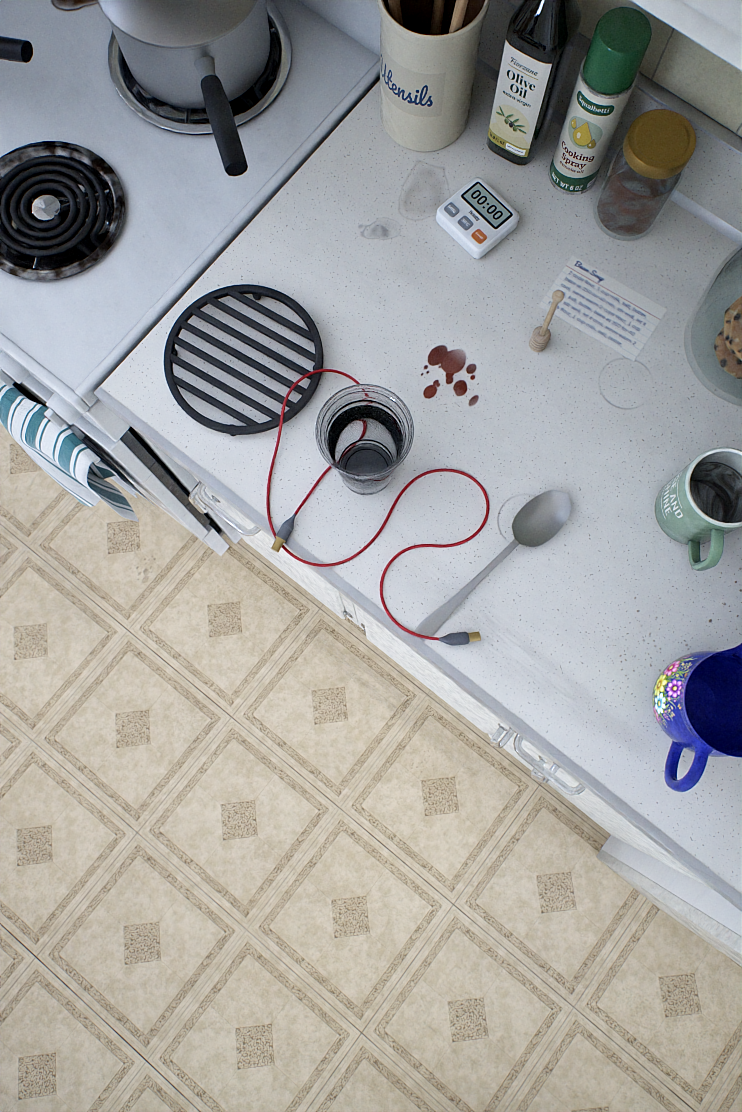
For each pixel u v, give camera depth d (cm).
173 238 93.3
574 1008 159.8
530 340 89.6
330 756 169.9
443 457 87.7
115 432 100.3
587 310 91.1
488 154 95.4
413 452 87.9
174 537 179.8
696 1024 159.2
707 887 117.8
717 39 43.9
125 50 90.4
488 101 96.8
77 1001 160.6
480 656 83.3
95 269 92.6
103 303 91.7
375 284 92.0
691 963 161.4
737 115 82.1
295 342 90.6
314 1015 159.8
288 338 90.7
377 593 84.7
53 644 175.1
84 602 176.9
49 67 98.0
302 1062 158.1
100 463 110.0
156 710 172.0
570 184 92.6
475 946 162.2
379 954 162.0
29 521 180.7
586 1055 158.2
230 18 85.8
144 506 181.3
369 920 163.3
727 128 84.1
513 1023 159.3
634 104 87.6
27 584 177.8
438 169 95.0
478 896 164.1
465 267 92.4
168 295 91.5
